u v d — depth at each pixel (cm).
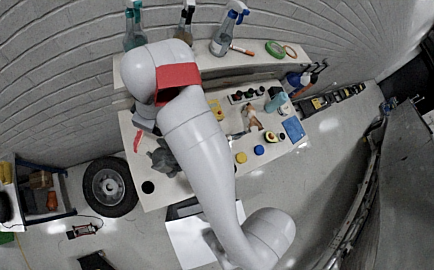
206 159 16.3
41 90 36.8
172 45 17.3
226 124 96.5
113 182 130.3
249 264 14.9
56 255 77.2
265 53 68.0
